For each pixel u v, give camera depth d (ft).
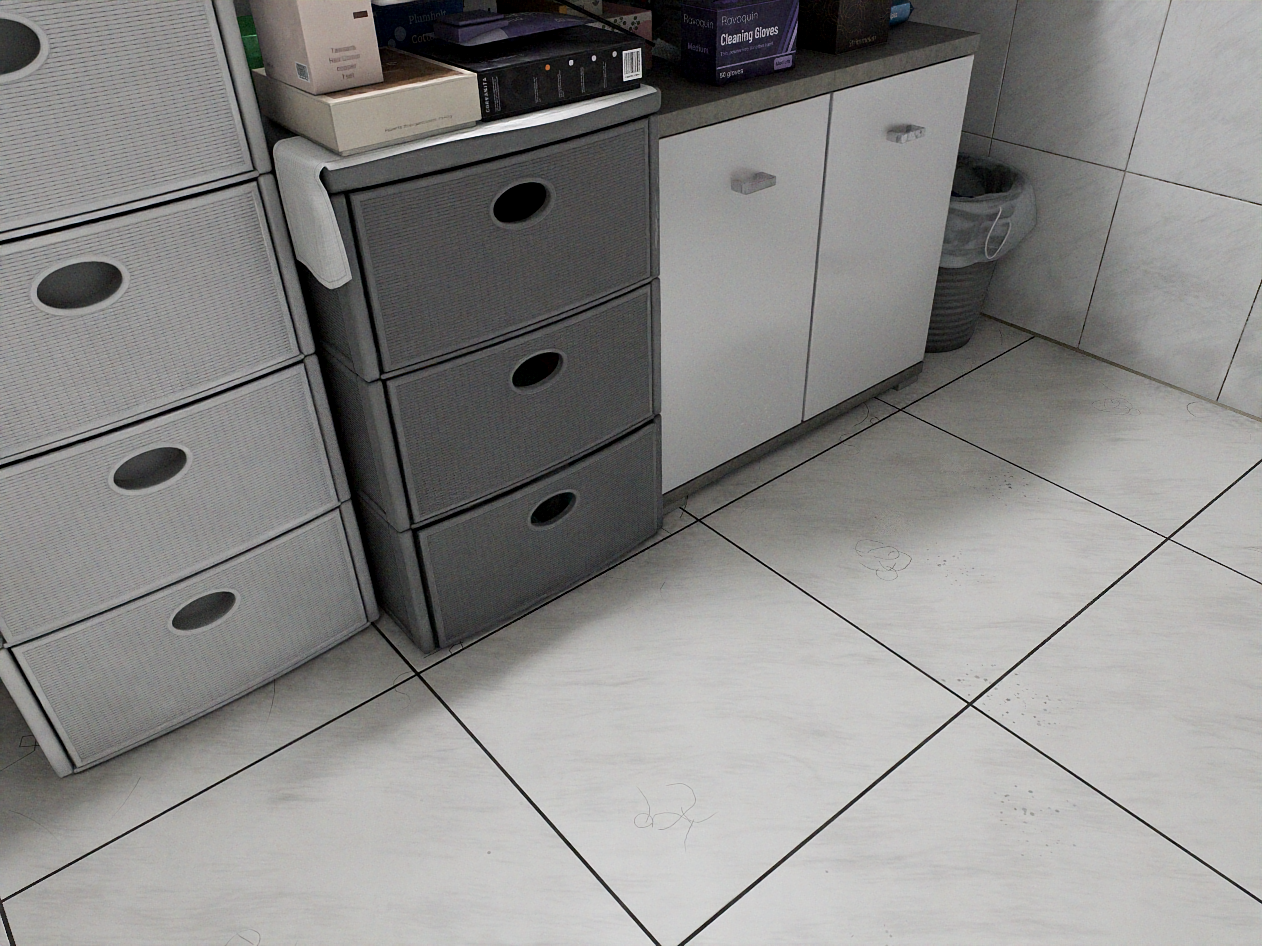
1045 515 4.605
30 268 2.663
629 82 3.307
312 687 3.826
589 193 3.382
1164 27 4.851
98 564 3.152
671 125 3.613
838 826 3.268
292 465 3.465
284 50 2.799
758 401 4.735
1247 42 4.599
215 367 3.128
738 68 3.890
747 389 4.637
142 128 2.694
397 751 3.563
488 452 3.608
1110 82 5.147
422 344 3.229
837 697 3.725
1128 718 3.611
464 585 3.824
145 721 3.547
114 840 3.288
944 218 5.068
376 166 2.847
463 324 3.286
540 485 3.819
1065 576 4.254
